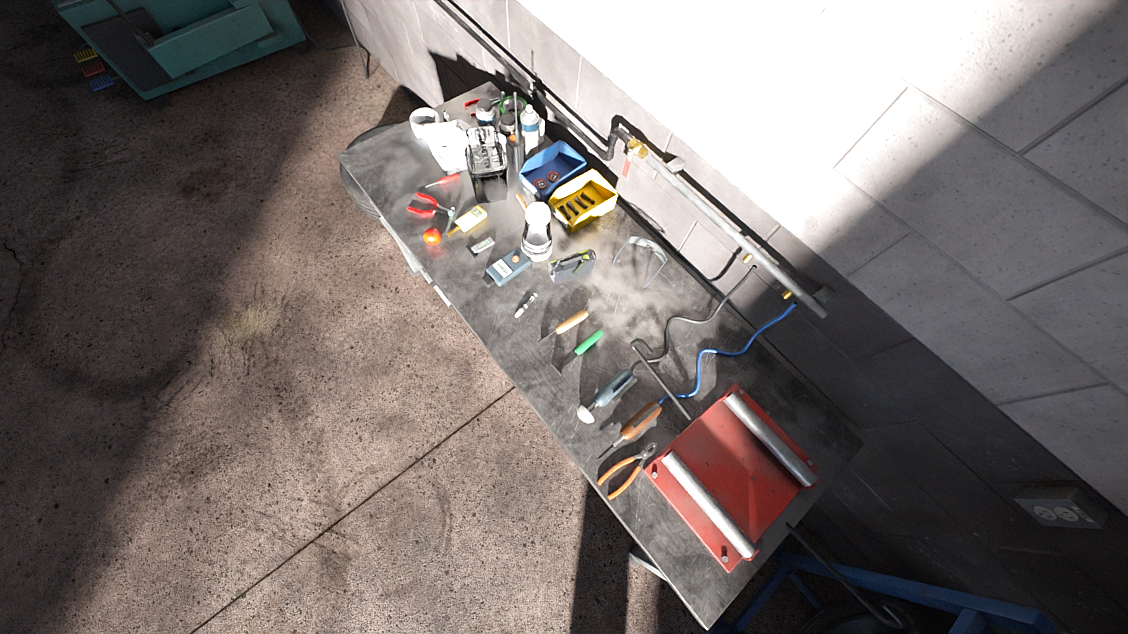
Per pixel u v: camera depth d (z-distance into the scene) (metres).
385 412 1.995
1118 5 0.501
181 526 1.755
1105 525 0.860
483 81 1.894
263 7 2.642
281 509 1.802
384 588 1.709
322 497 1.831
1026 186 0.658
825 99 0.815
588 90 1.356
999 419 0.908
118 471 1.824
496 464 1.930
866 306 1.007
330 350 2.102
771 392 1.256
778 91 0.877
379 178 1.496
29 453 1.833
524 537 1.815
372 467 1.892
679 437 1.174
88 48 2.868
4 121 2.568
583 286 1.366
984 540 1.132
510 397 2.060
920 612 1.359
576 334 1.295
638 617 1.721
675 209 1.354
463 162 1.533
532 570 1.766
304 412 1.972
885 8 0.669
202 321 2.124
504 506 1.860
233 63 2.755
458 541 1.793
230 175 2.504
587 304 1.340
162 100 2.651
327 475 1.868
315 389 2.019
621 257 1.421
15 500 1.757
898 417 1.123
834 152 0.858
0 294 2.119
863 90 0.756
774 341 1.343
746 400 1.229
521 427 2.004
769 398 1.248
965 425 0.980
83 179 2.430
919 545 1.358
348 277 2.275
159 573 1.684
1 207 2.323
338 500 1.830
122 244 2.275
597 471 1.135
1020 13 0.563
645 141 1.283
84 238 2.275
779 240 1.099
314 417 1.966
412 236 1.405
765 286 1.234
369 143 1.560
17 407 1.906
